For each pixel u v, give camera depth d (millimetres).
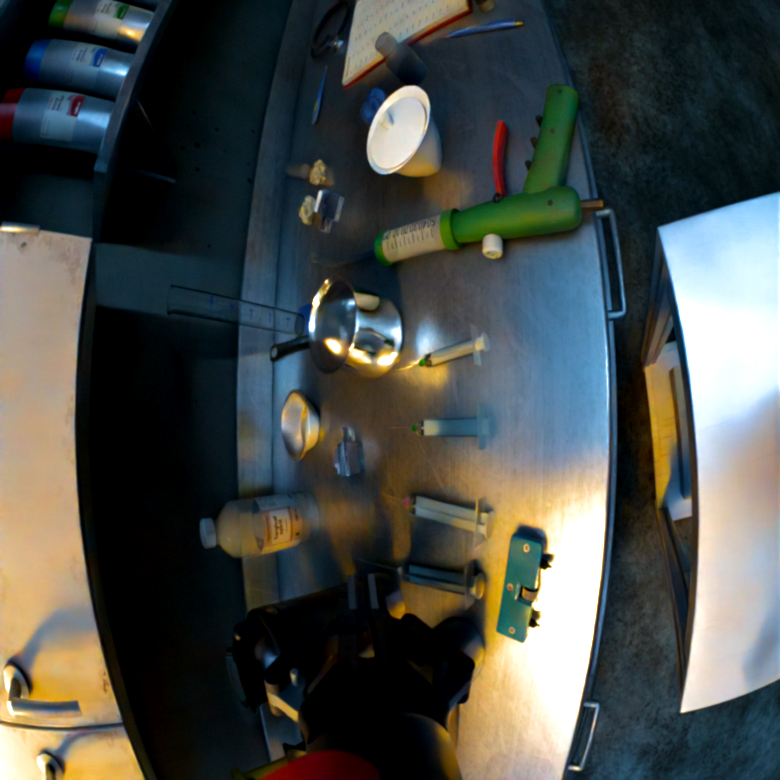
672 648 750
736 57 488
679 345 266
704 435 222
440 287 400
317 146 594
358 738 107
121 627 362
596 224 285
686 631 240
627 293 965
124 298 413
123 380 415
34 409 162
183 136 476
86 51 201
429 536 396
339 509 502
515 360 337
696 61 649
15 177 192
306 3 670
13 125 123
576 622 276
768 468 166
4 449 128
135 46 292
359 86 524
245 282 594
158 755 348
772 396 166
